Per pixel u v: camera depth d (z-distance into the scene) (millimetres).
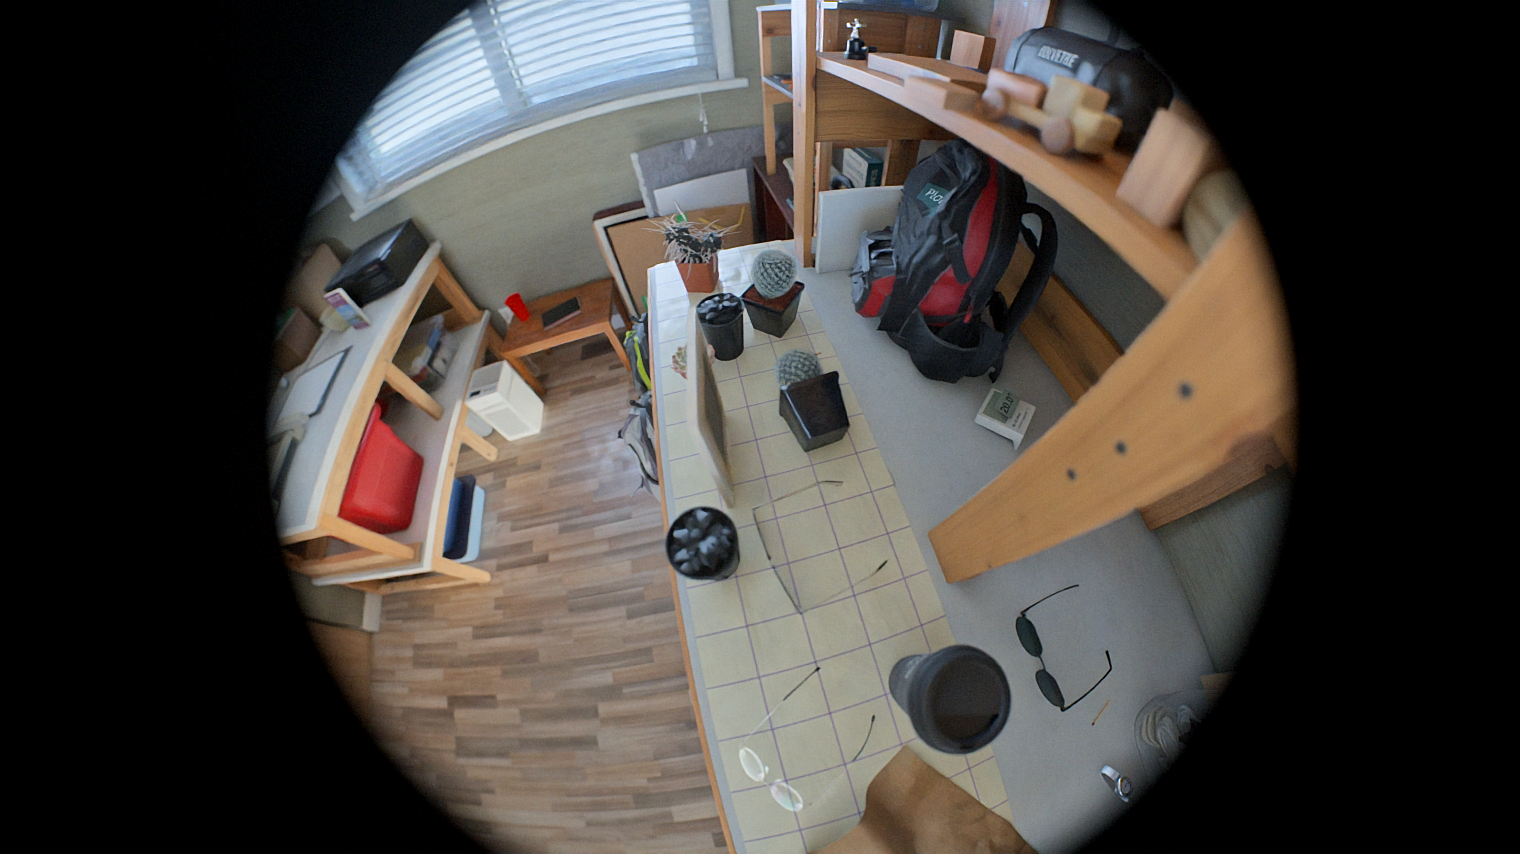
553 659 1172
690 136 1351
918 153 828
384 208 1043
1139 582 402
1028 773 295
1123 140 216
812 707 363
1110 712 316
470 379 1508
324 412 744
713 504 501
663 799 921
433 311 1564
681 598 434
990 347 537
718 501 503
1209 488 330
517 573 1350
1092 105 161
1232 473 294
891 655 390
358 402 820
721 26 991
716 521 372
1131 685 328
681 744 1033
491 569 1352
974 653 263
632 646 1217
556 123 1094
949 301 499
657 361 645
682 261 708
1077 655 364
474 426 1630
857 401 586
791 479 518
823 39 547
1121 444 167
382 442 955
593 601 1303
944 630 401
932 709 242
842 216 656
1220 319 98
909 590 431
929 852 243
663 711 1094
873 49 385
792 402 490
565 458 1651
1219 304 97
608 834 830
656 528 1469
